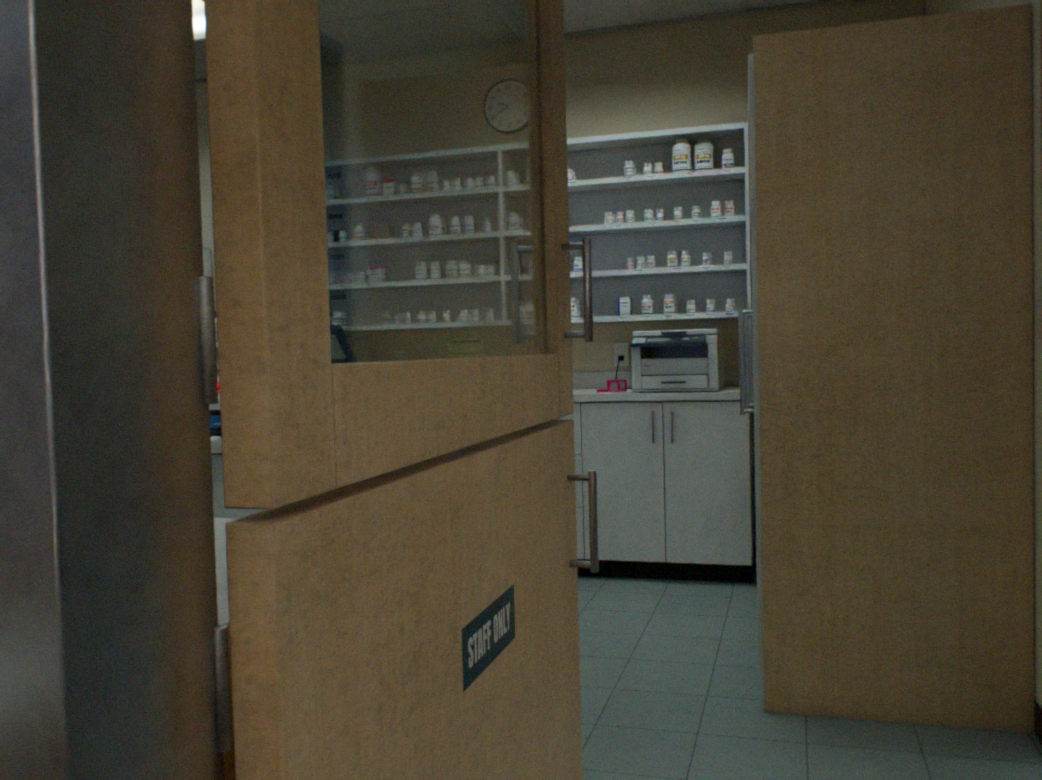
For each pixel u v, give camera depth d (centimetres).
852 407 277.5
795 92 277.8
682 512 445.1
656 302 505.2
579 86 511.7
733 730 275.6
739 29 486.5
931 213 268.9
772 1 470.4
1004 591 268.2
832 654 282.5
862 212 274.1
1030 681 267.4
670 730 276.9
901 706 277.6
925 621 274.6
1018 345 264.1
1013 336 264.4
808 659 284.5
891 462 275.1
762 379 284.4
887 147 271.4
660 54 498.5
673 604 411.9
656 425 446.6
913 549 274.6
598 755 261.2
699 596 423.8
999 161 263.3
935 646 274.1
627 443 451.0
